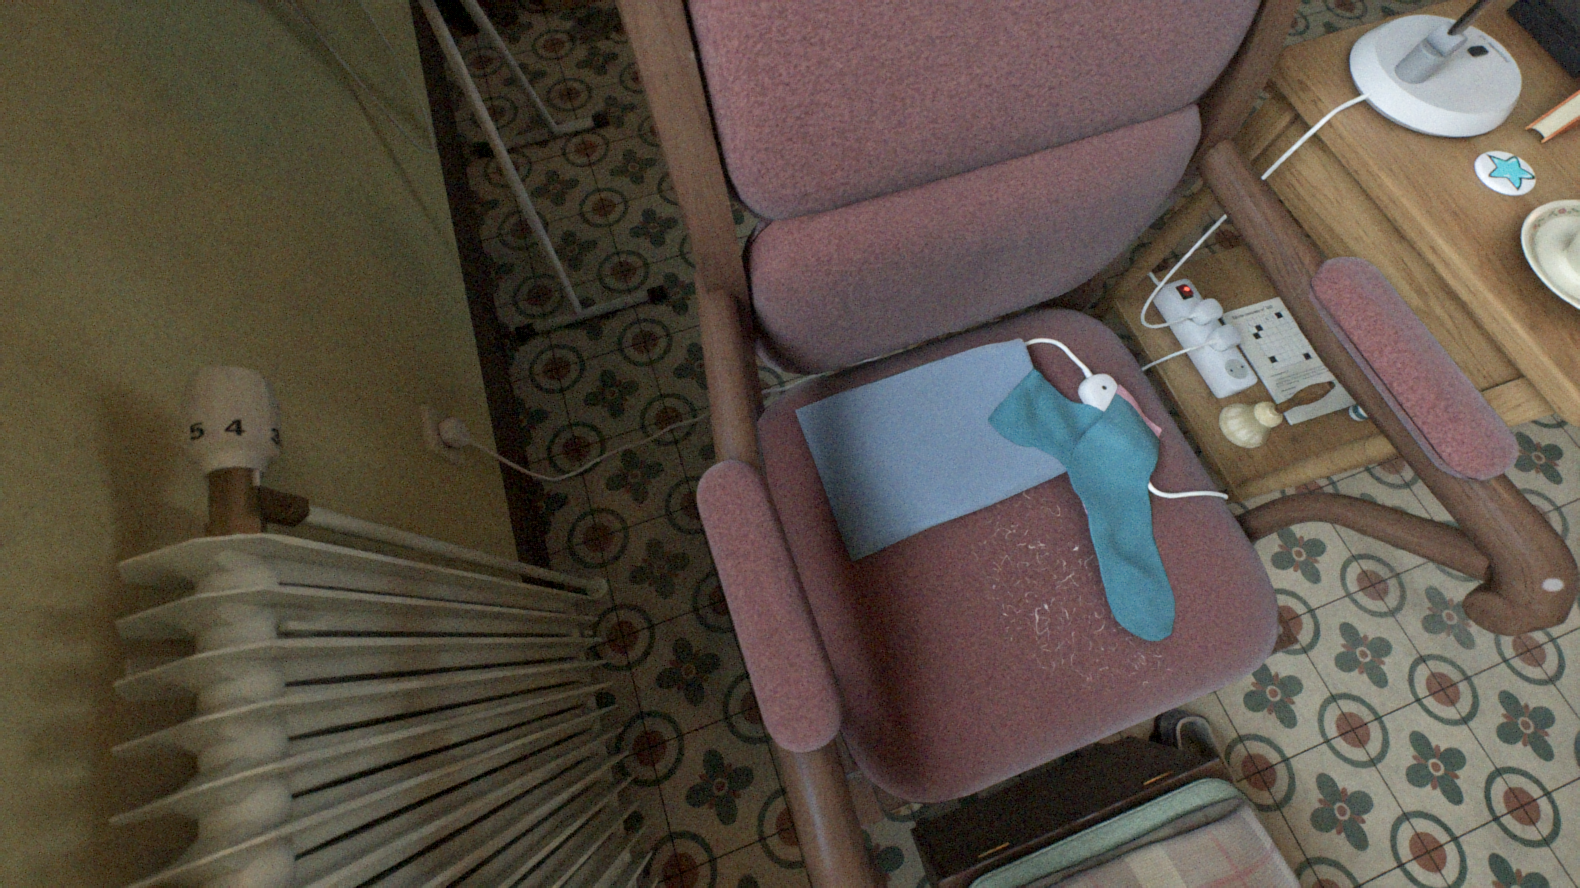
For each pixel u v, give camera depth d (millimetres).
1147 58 408
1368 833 906
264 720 318
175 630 319
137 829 318
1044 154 447
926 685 567
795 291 468
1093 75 404
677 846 896
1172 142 469
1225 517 630
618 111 1403
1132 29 389
